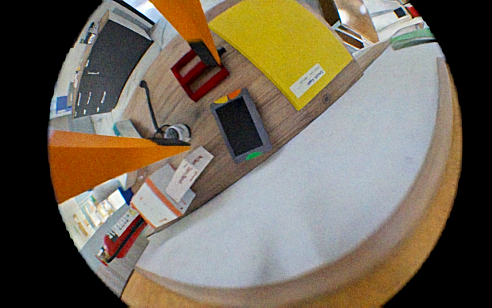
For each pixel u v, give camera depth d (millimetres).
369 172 80
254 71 239
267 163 269
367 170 83
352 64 227
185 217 335
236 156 256
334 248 54
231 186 302
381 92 130
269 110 261
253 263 83
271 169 233
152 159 53
